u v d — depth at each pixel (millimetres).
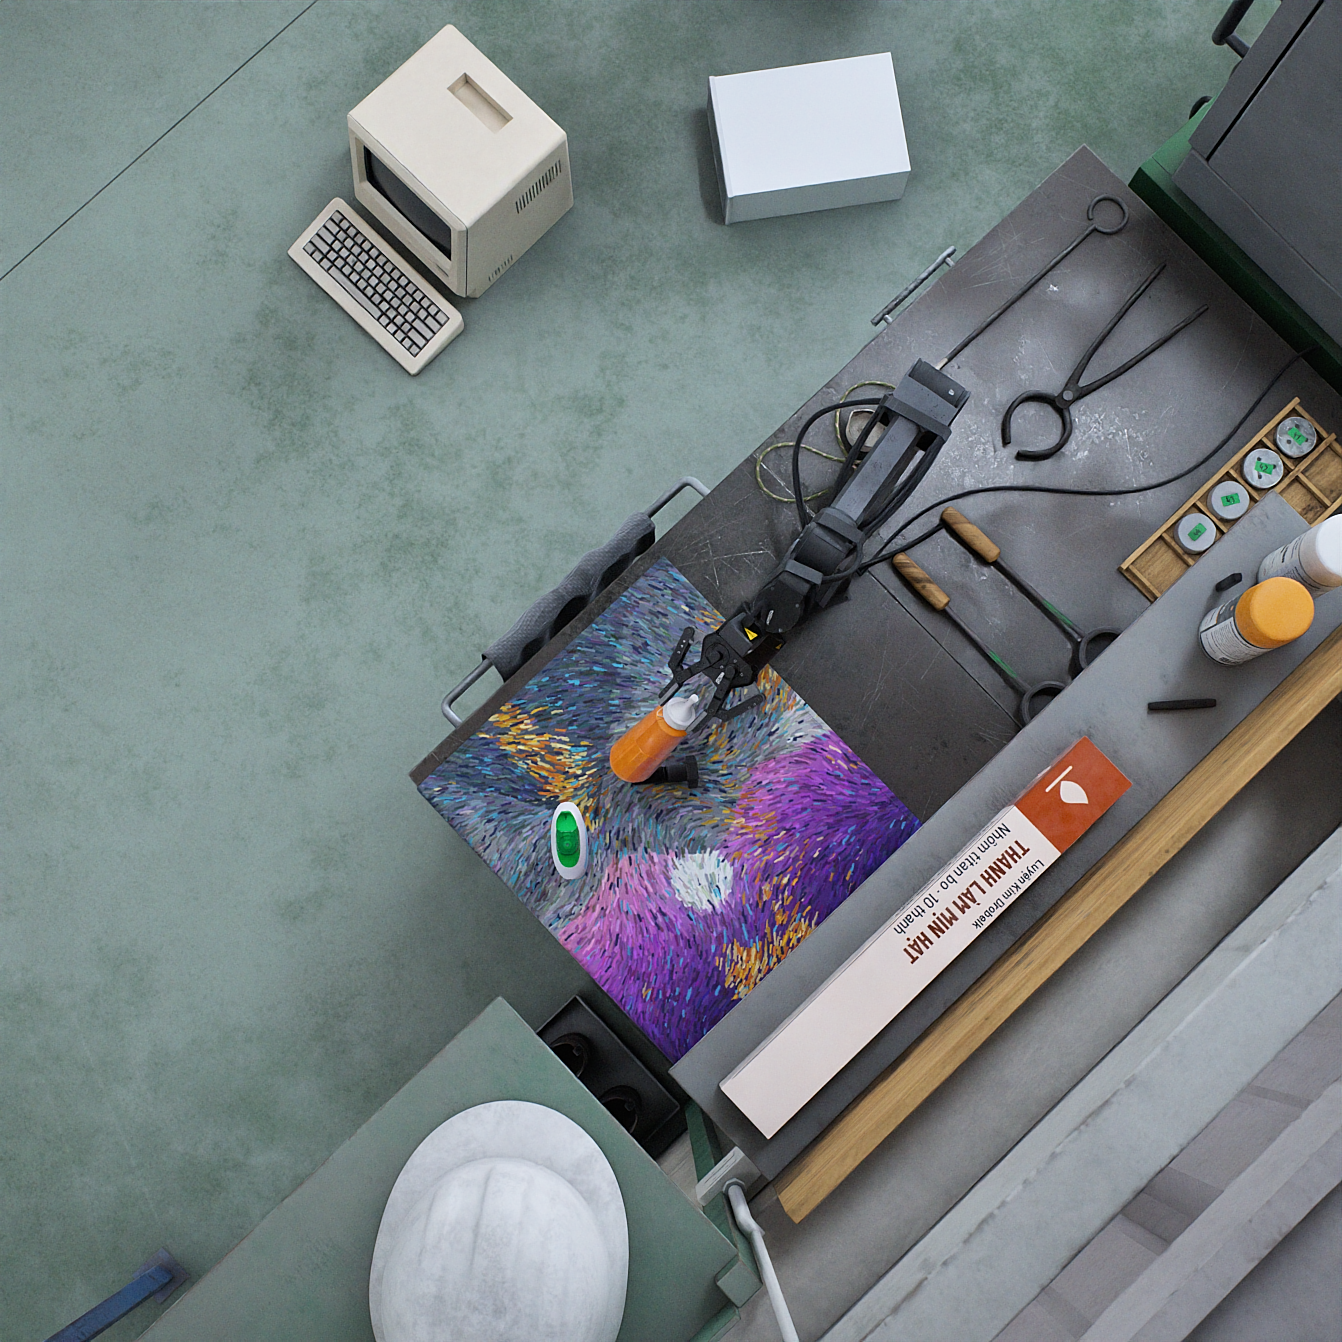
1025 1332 1655
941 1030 1993
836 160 3561
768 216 3685
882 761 2747
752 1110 2005
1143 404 2810
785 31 3735
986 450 2801
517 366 3655
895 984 2021
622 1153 1769
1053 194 2846
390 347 3636
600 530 3619
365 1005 3514
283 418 3642
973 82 3725
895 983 2021
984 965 2083
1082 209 2844
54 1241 3463
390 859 3545
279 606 3600
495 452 3636
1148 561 2776
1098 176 2850
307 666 3586
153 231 3684
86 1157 3480
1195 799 1933
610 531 3619
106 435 3637
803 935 2717
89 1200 3471
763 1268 1718
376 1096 3495
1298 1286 1036
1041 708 2747
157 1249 3462
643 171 3701
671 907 2721
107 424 3639
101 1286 3454
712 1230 1761
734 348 3661
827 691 2758
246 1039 3506
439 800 2735
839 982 2021
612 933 2716
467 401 3647
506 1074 1777
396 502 3624
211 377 3651
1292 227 2702
